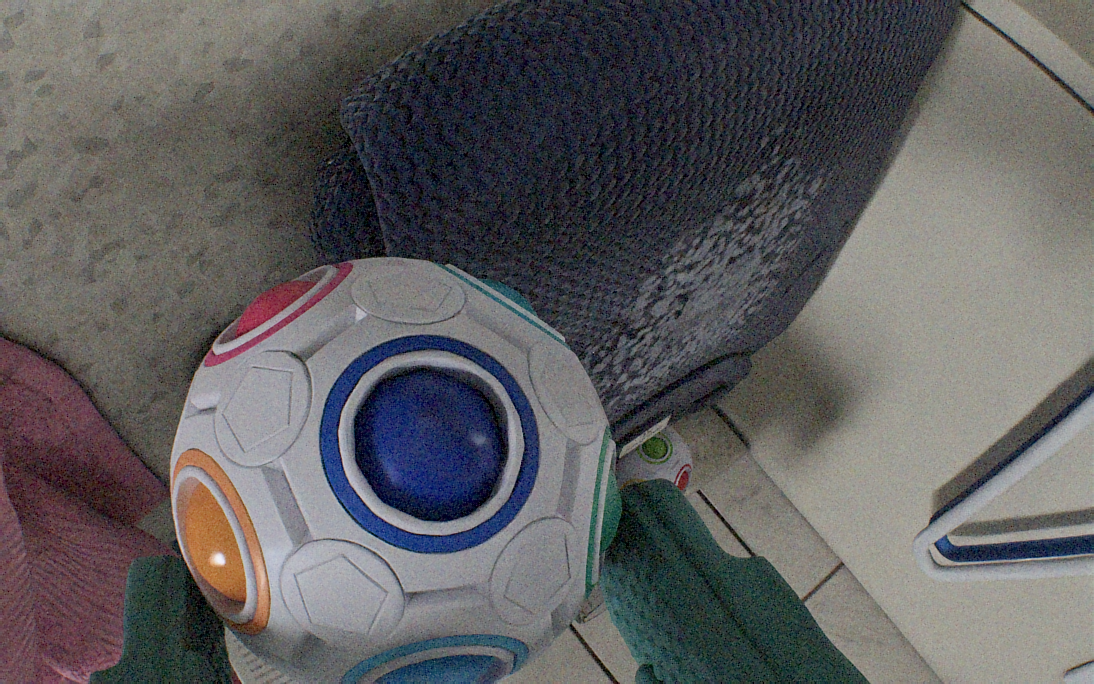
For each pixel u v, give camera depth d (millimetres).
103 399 192
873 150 291
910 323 420
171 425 223
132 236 161
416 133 144
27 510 164
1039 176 301
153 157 149
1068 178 287
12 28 101
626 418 366
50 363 164
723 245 262
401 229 152
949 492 447
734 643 89
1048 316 330
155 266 173
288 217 194
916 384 437
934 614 506
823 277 468
